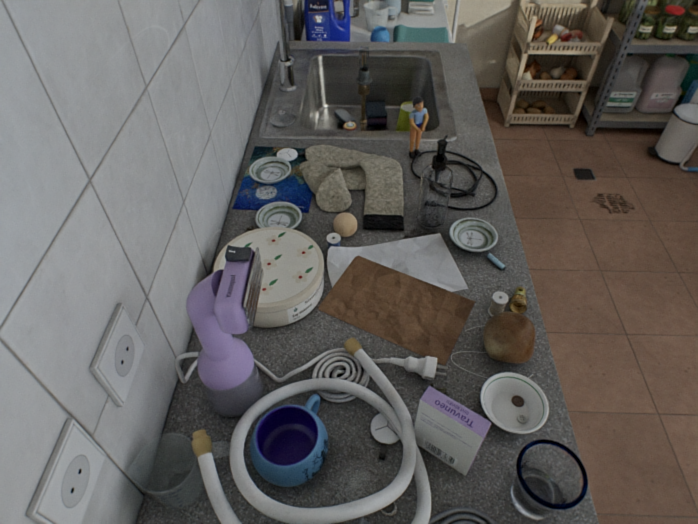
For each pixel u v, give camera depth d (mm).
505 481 709
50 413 485
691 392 1794
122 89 614
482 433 621
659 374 1842
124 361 614
